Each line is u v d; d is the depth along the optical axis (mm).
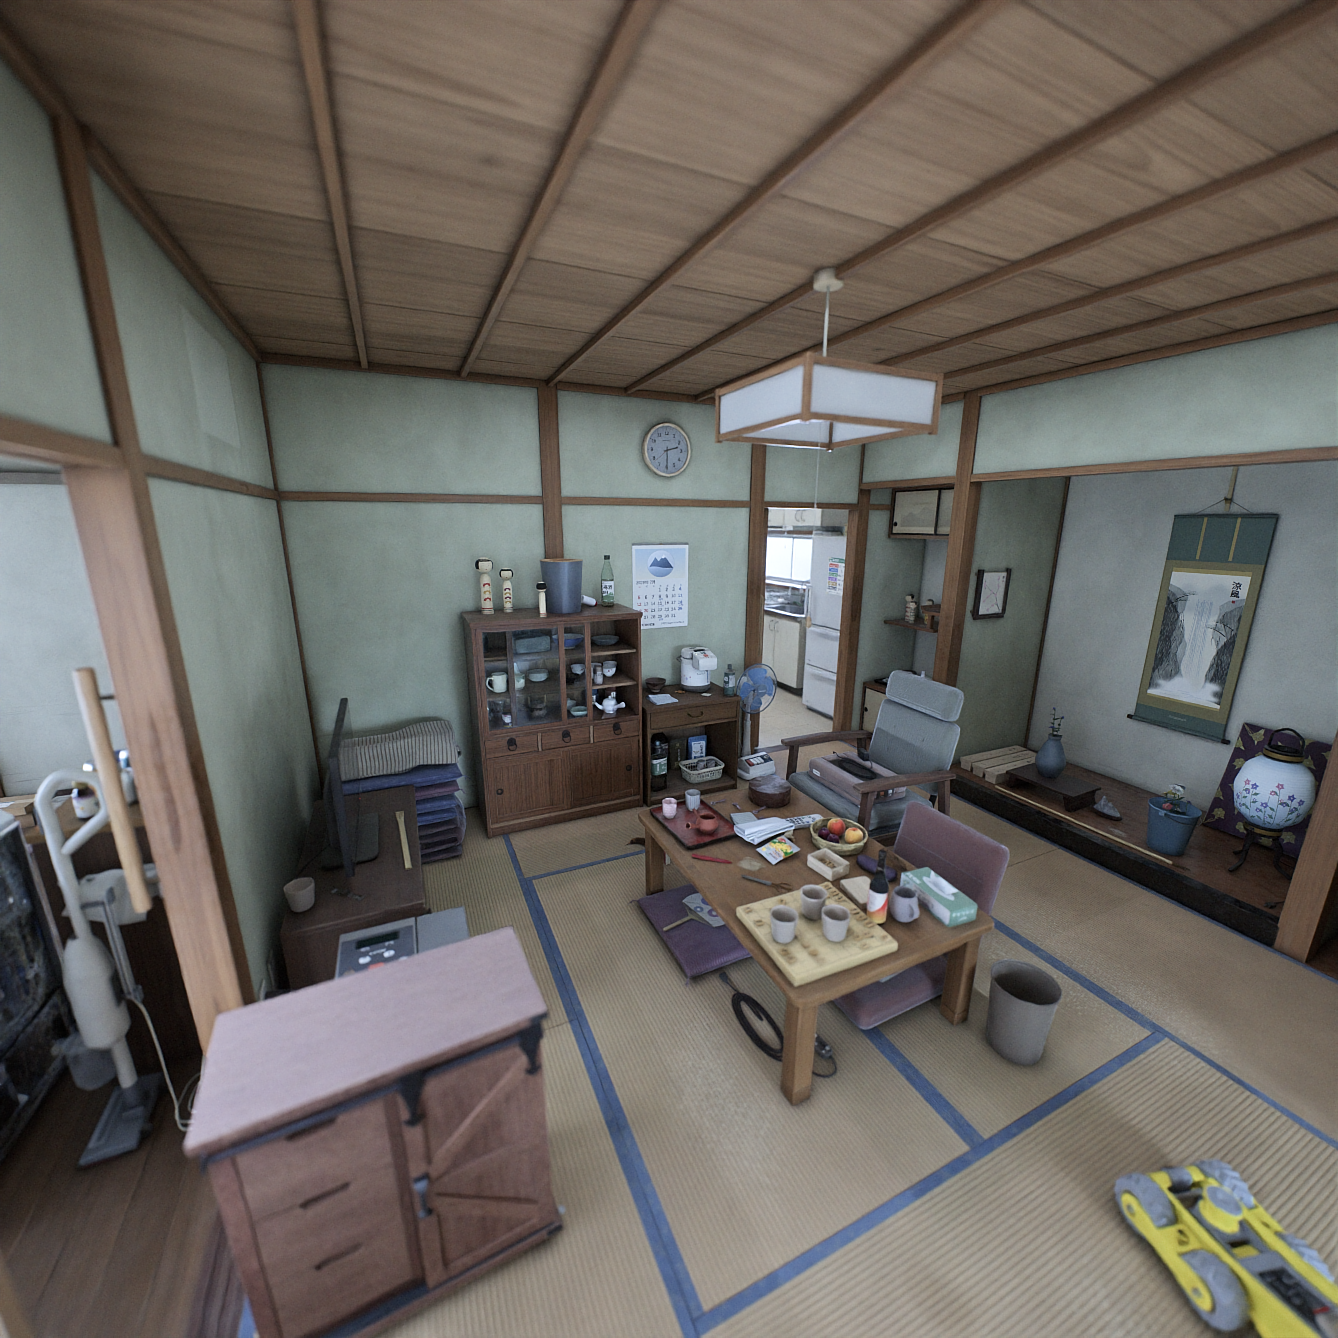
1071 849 3316
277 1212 1132
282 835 2362
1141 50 999
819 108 1160
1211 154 1275
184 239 1690
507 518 3509
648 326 2475
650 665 4135
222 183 1414
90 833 1569
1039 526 4065
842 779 2953
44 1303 1347
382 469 3178
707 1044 2077
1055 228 1621
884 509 4686
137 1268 1419
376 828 2539
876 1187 1621
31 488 3478
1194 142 1236
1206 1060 2002
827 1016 2197
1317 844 2375
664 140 1263
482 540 3478
